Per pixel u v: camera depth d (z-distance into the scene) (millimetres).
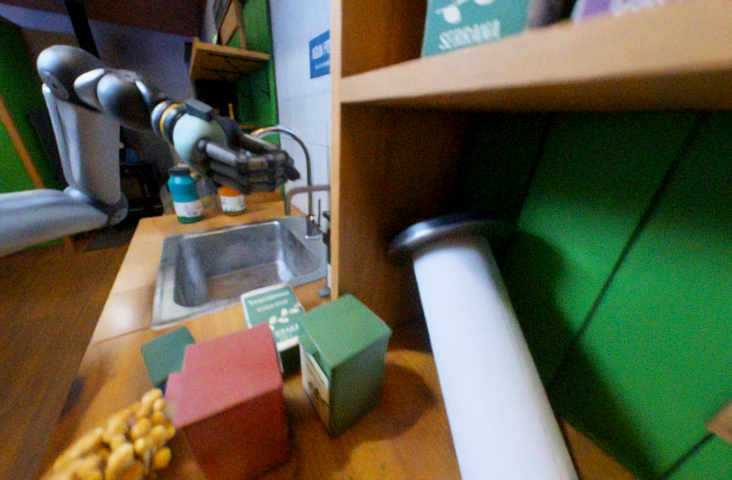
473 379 246
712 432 236
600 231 270
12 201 354
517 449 215
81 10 2339
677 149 217
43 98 2527
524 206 329
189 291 732
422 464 289
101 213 479
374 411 340
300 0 760
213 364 245
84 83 316
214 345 266
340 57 242
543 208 311
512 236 329
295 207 1144
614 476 284
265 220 971
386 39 260
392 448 302
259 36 1097
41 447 1005
